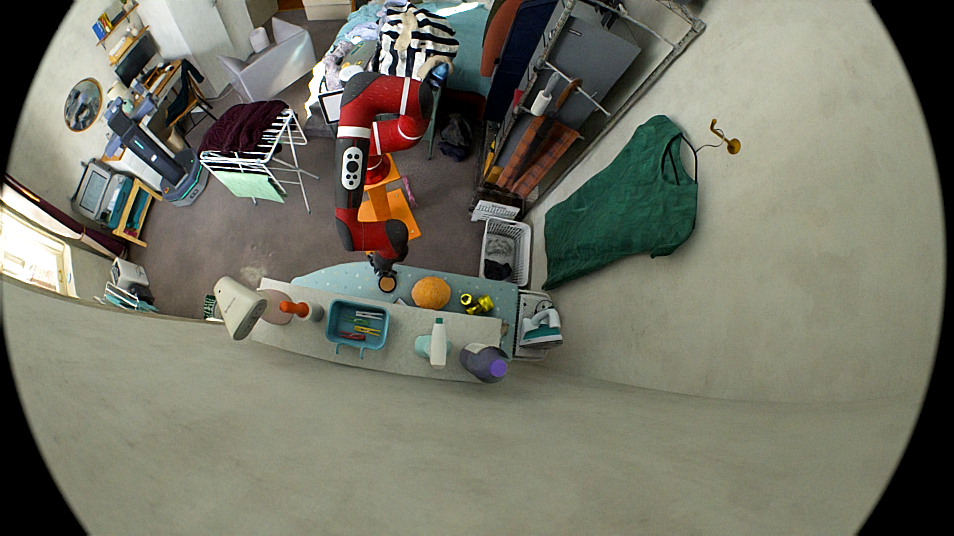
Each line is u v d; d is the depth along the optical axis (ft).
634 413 1.398
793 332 0.987
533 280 6.060
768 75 1.082
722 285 1.720
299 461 0.528
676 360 2.055
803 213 0.989
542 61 2.726
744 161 1.523
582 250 3.694
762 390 1.112
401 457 0.725
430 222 6.856
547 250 4.888
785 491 0.216
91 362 0.269
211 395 0.671
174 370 0.685
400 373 2.263
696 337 1.893
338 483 0.489
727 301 1.642
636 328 2.719
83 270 2.238
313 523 0.313
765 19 0.858
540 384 2.592
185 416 0.447
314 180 6.520
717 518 0.276
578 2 2.363
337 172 2.096
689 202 1.929
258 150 5.560
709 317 1.799
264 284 2.186
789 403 0.843
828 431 0.315
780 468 0.326
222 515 0.211
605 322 3.311
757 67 1.170
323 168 6.650
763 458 0.436
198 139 5.983
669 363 2.130
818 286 0.840
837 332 0.628
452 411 1.367
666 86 2.448
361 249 2.416
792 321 1.014
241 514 0.243
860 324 0.454
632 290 2.914
